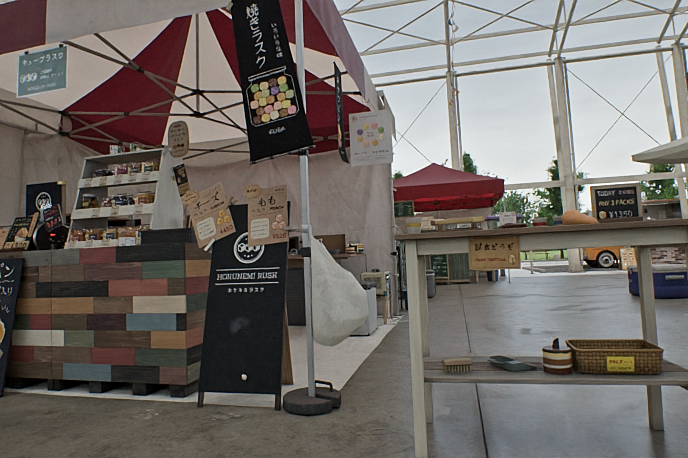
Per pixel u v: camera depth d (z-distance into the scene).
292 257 4.437
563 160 12.788
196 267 2.309
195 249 2.310
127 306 2.268
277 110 2.071
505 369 1.472
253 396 2.158
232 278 2.168
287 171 5.422
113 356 2.270
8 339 2.329
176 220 2.819
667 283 5.285
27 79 2.491
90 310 2.322
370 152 3.533
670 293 5.269
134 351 2.242
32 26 2.488
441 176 10.710
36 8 2.491
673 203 14.330
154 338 2.218
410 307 1.405
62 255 2.388
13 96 3.864
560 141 13.464
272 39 2.102
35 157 4.057
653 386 1.542
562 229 1.291
